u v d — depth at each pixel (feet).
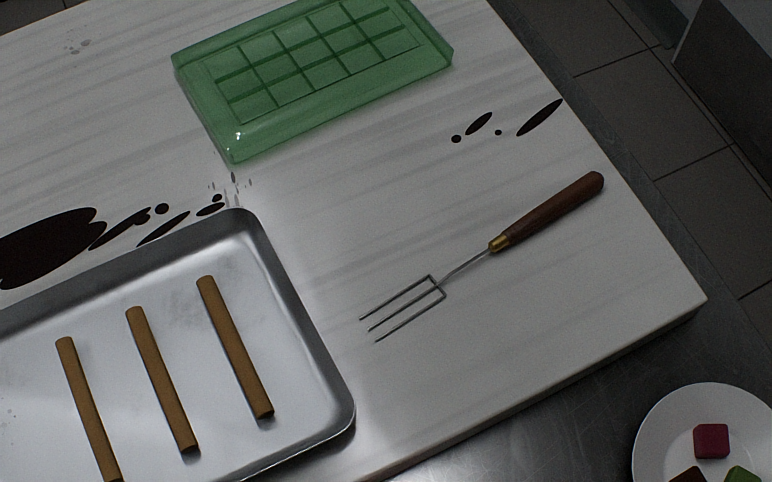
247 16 2.115
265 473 1.564
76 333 1.684
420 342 1.699
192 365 1.658
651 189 2.002
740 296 4.944
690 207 5.243
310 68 2.033
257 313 1.715
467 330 1.713
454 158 1.913
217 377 1.647
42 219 1.819
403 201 1.856
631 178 2.016
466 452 1.689
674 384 1.763
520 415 1.728
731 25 4.994
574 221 1.840
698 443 1.648
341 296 1.744
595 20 6.005
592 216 1.847
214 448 1.578
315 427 1.603
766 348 1.804
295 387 1.641
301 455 1.583
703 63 5.431
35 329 1.685
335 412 1.614
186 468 1.557
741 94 5.192
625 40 5.919
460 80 2.023
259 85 2.005
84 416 1.555
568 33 5.931
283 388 1.640
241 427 1.600
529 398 1.653
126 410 1.609
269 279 1.748
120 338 1.681
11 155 1.902
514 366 1.677
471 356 1.686
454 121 1.963
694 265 1.904
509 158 1.916
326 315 1.723
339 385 1.607
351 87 2.006
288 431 1.598
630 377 1.770
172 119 1.954
